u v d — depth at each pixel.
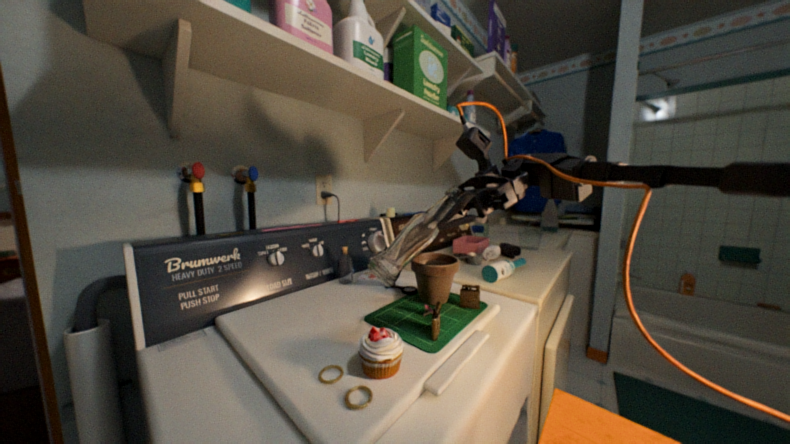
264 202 0.794
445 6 1.496
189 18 0.451
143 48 0.546
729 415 1.333
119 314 0.572
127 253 0.450
